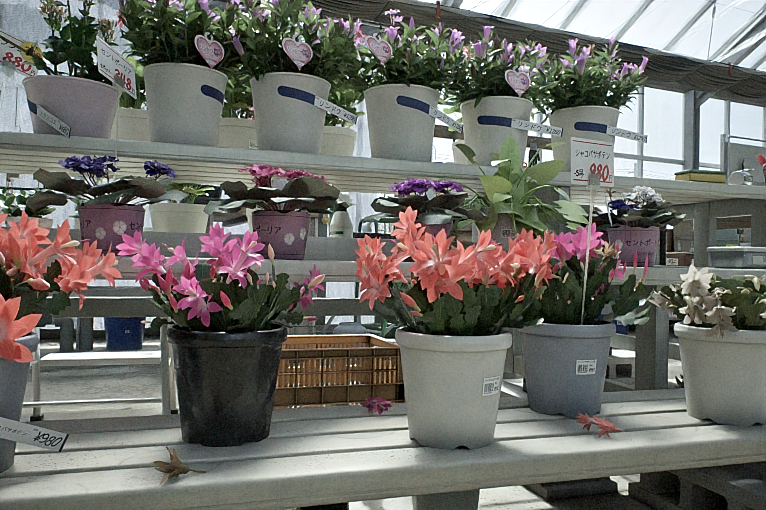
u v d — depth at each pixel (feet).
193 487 2.105
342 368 6.328
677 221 4.288
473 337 2.498
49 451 2.452
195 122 4.338
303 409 3.194
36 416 6.761
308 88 4.547
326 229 13.853
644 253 4.143
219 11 4.410
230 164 4.299
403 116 4.744
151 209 6.317
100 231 3.197
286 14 4.293
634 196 4.142
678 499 3.720
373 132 4.871
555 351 3.126
